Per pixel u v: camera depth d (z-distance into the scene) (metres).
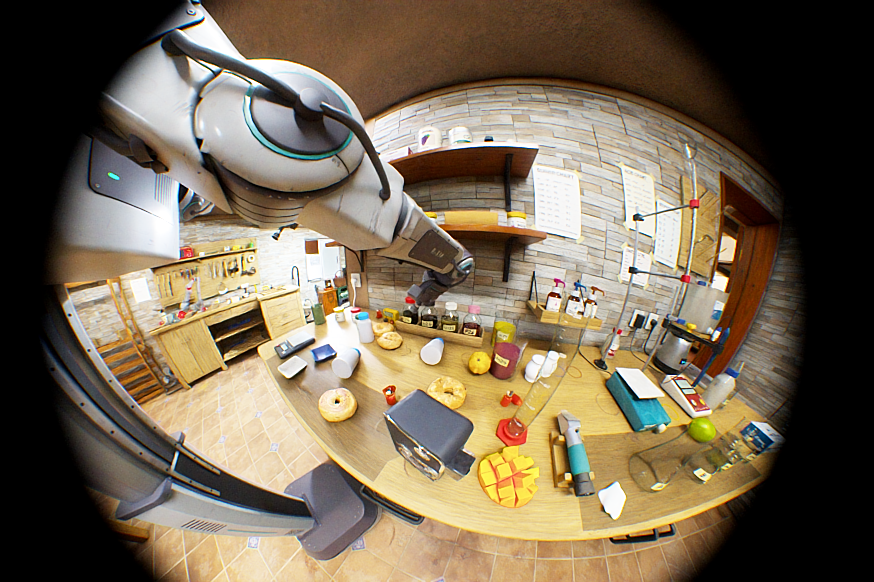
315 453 0.573
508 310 0.580
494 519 0.063
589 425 0.145
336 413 0.219
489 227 0.354
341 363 0.338
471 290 0.629
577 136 0.181
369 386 0.340
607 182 0.204
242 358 1.186
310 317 2.518
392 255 0.157
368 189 0.084
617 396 0.154
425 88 0.296
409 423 0.127
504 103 0.243
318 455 0.567
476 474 0.139
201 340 0.582
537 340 0.531
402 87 0.284
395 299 0.808
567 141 0.219
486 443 0.194
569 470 0.084
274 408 0.778
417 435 0.114
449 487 0.123
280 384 0.272
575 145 0.209
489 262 0.563
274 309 1.497
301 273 2.488
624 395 0.132
